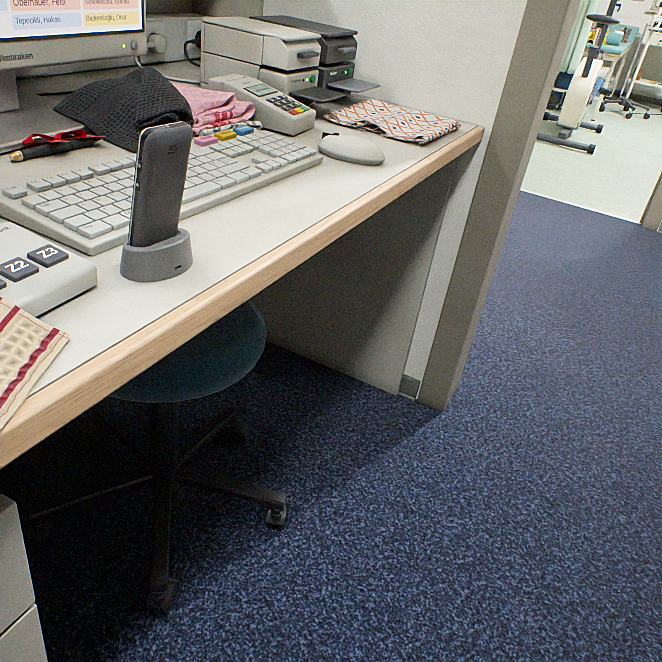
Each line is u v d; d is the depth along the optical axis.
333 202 0.773
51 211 0.585
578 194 3.543
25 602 0.479
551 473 1.494
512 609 1.158
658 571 1.284
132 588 1.084
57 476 1.271
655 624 1.174
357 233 1.509
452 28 1.233
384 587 1.159
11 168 0.717
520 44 1.179
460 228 1.405
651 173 4.222
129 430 1.262
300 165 0.850
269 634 1.049
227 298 0.555
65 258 0.502
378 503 1.334
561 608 1.175
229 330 0.963
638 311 2.335
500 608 1.156
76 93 0.900
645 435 1.678
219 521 1.233
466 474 1.449
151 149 0.481
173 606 1.067
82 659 0.970
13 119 0.831
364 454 1.457
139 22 0.977
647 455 1.606
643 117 6.087
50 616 1.021
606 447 1.610
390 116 1.142
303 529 1.246
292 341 1.759
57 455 1.320
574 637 1.126
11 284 0.459
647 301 2.424
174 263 0.548
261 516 1.259
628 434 1.671
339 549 1.217
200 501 1.269
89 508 1.215
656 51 6.844
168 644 1.010
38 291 0.461
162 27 1.307
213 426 1.311
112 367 0.440
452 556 1.242
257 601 1.097
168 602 1.027
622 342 2.109
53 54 0.850
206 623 1.049
